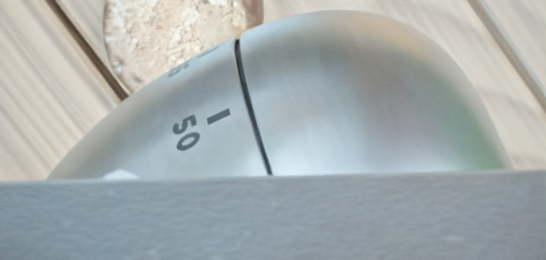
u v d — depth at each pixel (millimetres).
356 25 150
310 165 136
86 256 55
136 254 55
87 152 152
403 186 63
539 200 60
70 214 60
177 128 144
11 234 58
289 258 55
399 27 153
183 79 151
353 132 137
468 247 55
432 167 136
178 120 145
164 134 144
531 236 56
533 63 419
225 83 146
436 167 136
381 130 137
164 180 65
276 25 154
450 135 139
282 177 65
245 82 146
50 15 418
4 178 431
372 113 138
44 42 420
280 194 62
